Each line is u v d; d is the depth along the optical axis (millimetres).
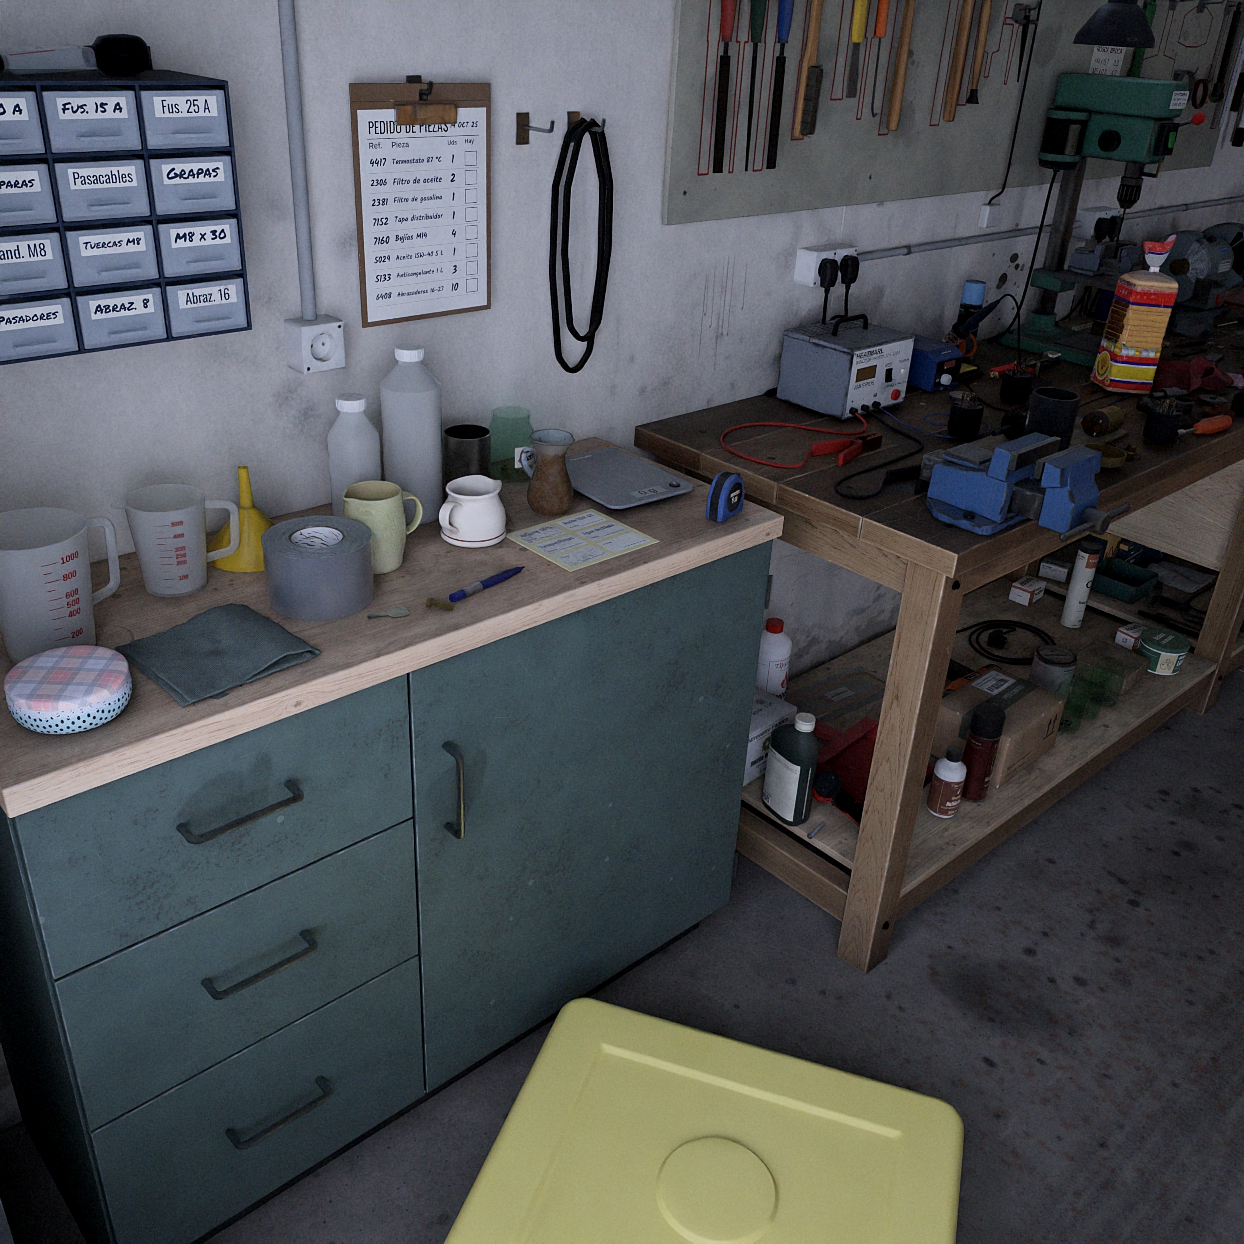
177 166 1289
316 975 1521
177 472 1596
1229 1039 2105
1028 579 3301
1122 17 2110
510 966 1802
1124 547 3448
